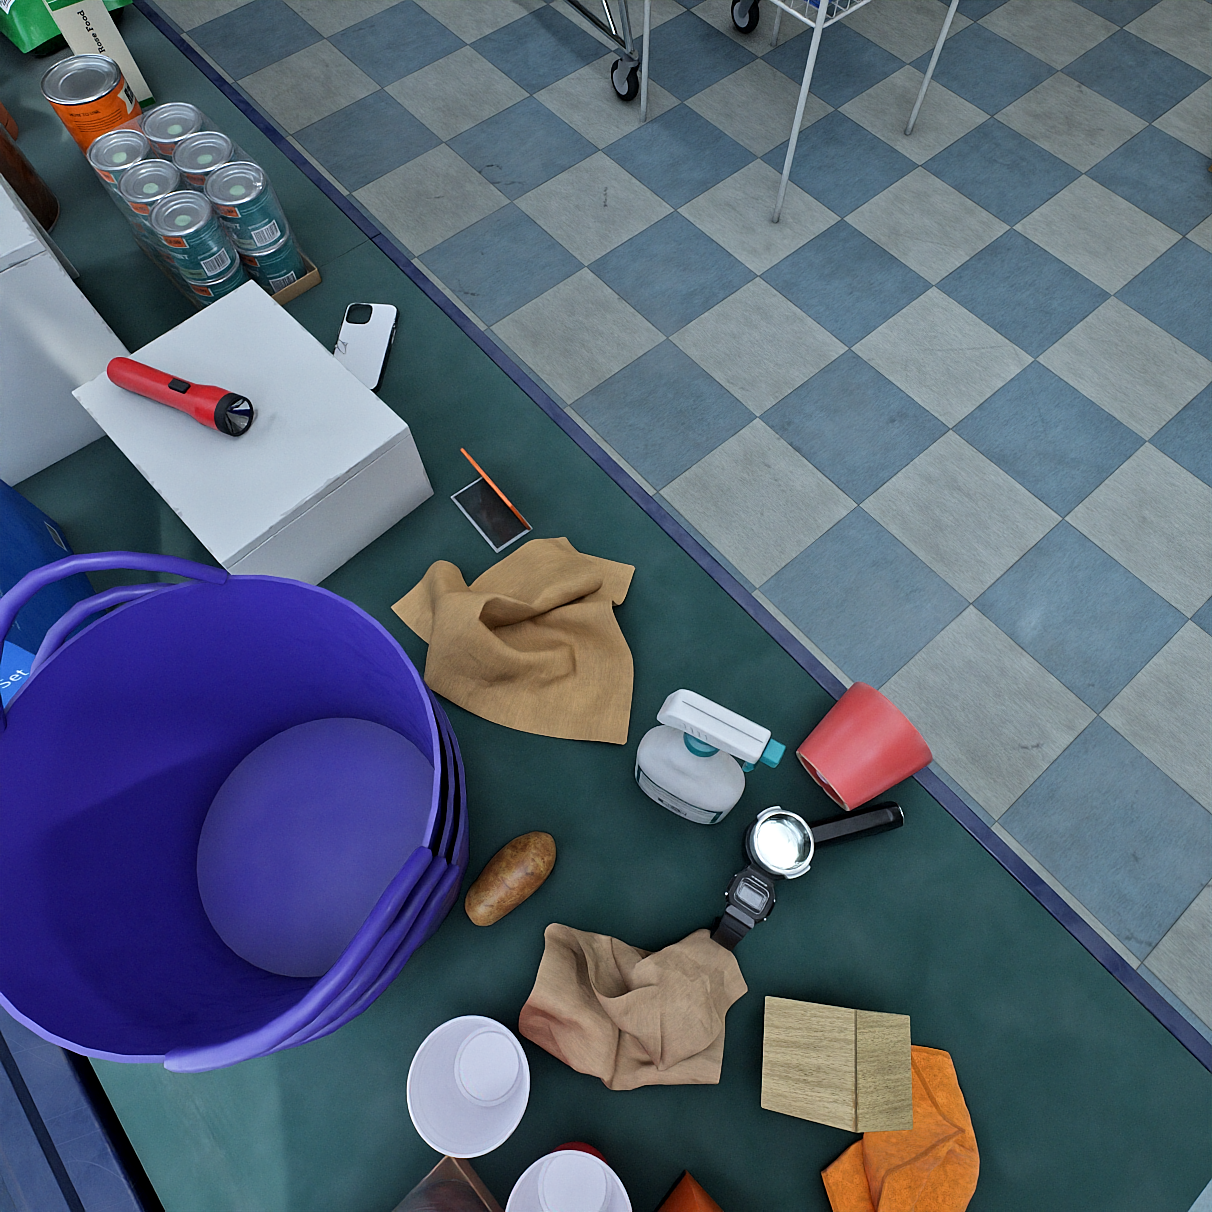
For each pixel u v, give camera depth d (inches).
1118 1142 27.67
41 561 32.54
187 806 27.59
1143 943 51.87
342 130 84.98
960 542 64.08
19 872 20.69
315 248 45.44
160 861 26.12
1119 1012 29.31
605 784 32.86
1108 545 63.87
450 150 83.57
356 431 33.51
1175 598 61.92
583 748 33.49
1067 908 30.76
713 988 28.48
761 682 34.62
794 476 66.75
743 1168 27.44
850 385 70.61
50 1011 18.35
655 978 27.60
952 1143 26.34
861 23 91.94
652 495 66.09
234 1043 15.72
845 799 30.01
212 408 32.03
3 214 32.27
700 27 91.85
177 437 33.45
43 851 21.66
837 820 31.05
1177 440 67.96
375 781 29.05
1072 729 57.73
